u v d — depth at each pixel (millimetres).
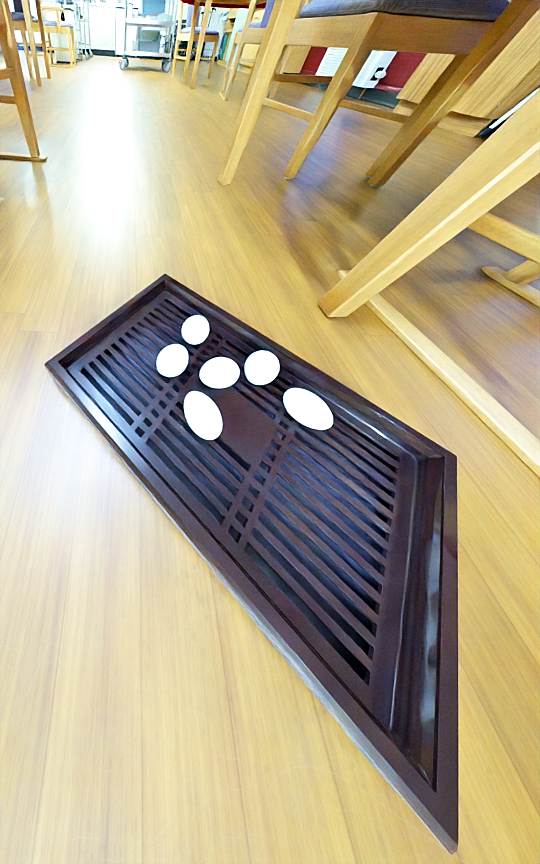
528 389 379
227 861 153
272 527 257
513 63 1381
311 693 194
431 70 1761
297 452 278
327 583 231
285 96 2539
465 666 204
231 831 158
